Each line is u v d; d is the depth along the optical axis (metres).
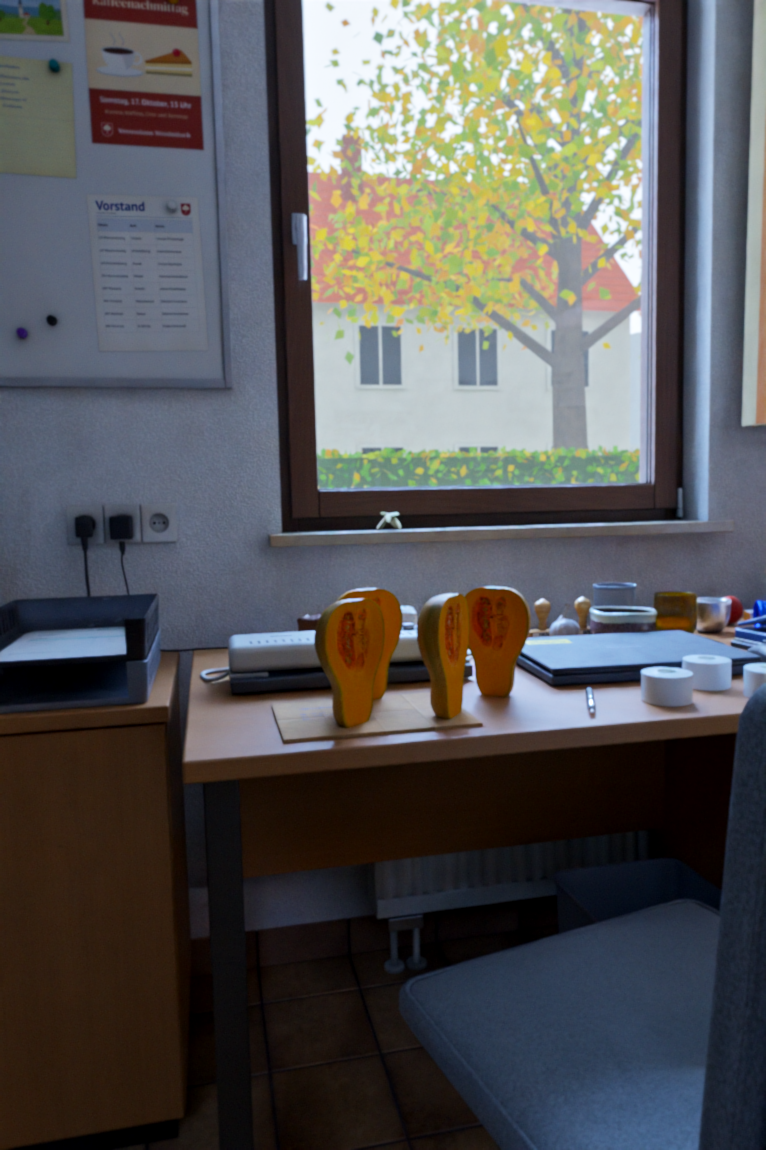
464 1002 0.866
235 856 0.904
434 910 1.693
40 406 1.559
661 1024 0.832
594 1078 0.741
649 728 0.958
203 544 1.648
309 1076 1.410
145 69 1.536
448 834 1.604
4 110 1.491
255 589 1.679
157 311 1.578
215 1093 1.374
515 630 1.071
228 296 1.600
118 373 1.573
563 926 1.479
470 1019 0.839
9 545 1.569
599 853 1.772
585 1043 0.784
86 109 1.521
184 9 1.542
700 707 1.012
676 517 1.985
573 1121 0.698
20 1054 1.174
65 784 1.155
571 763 1.649
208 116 1.568
